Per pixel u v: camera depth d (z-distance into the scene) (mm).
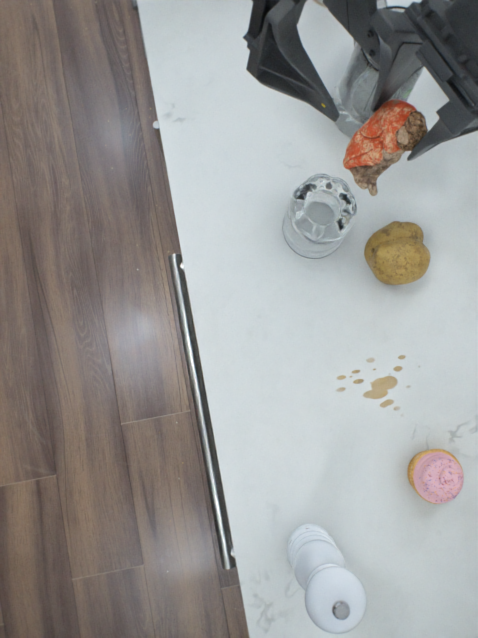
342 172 796
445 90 412
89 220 1728
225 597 1617
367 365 768
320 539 673
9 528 1632
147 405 1672
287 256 783
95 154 1750
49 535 1631
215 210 789
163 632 1606
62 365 1682
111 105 1767
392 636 732
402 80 516
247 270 780
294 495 750
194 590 1619
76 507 1640
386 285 780
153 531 1635
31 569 1620
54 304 1700
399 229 739
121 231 1725
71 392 1674
